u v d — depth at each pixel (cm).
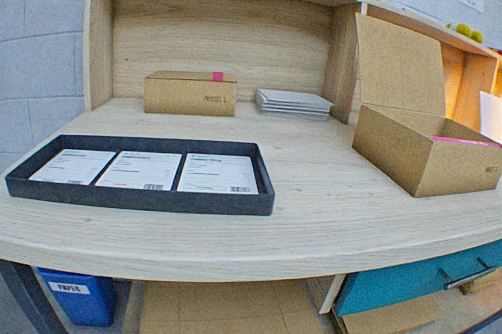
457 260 38.4
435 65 59.9
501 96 101.2
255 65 85.8
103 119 60.4
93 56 63.0
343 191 39.6
